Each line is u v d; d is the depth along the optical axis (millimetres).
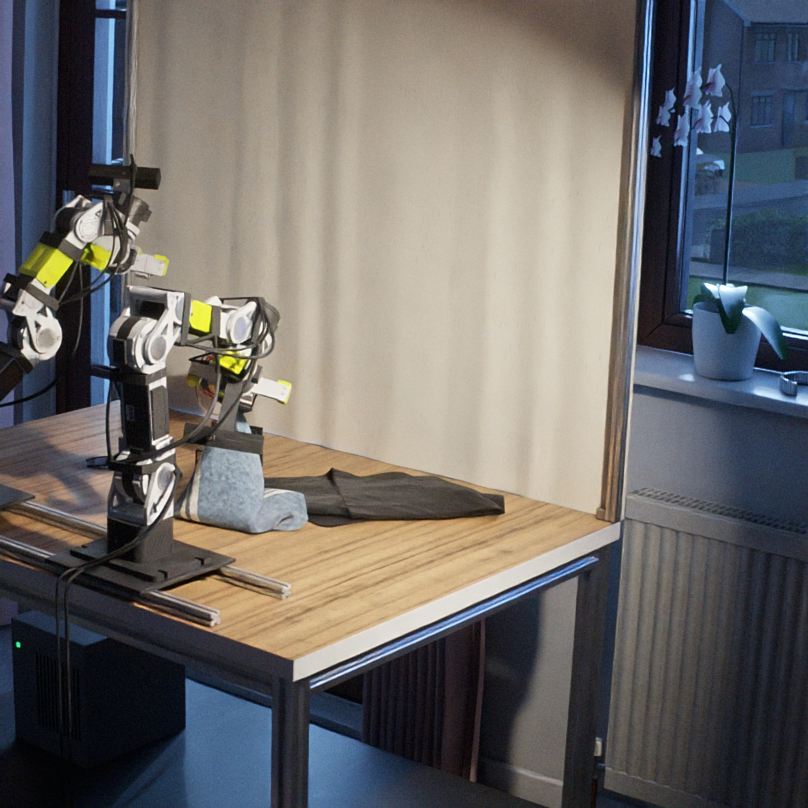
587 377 3177
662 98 3584
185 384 3750
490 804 3324
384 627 2678
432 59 3255
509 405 3288
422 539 3046
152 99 3675
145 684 3469
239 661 2584
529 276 3213
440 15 3229
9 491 3106
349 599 2761
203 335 2847
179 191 3670
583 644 3226
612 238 3103
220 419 2915
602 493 3203
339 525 3093
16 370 3073
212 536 3014
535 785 3841
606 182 3089
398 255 3371
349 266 3447
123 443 2780
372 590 2802
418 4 3250
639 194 3042
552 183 3151
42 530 3000
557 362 3212
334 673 2631
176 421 3692
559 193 3148
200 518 3060
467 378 3332
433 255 3329
